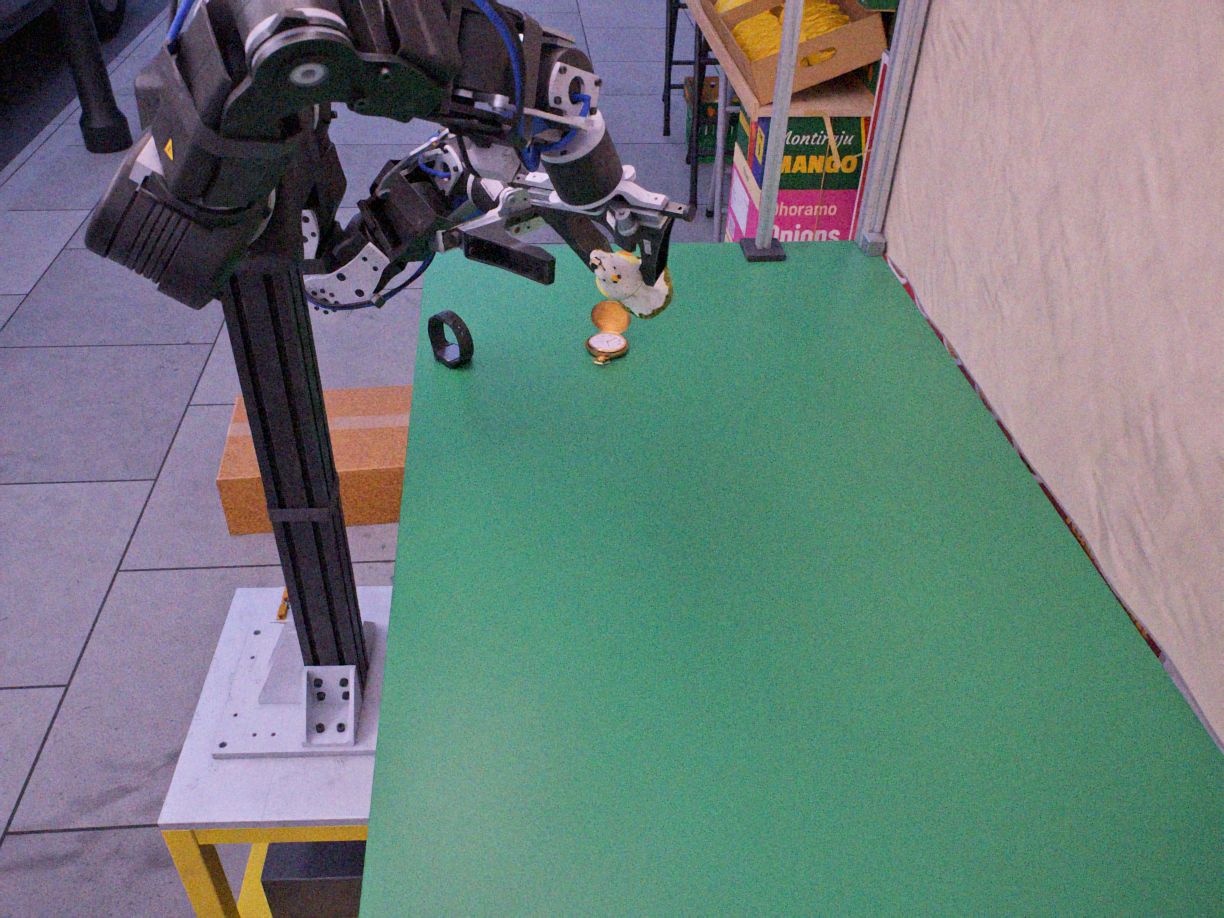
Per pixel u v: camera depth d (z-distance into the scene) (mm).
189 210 663
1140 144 939
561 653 920
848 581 1004
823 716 871
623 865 757
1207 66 849
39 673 1876
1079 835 787
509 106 654
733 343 1360
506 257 909
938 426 1219
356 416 2276
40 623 1974
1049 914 735
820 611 970
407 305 3002
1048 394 1115
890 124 1483
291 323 922
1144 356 950
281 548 1086
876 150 1512
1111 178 987
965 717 874
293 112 599
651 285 867
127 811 1655
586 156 753
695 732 855
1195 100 865
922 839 781
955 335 1352
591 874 751
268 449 1017
